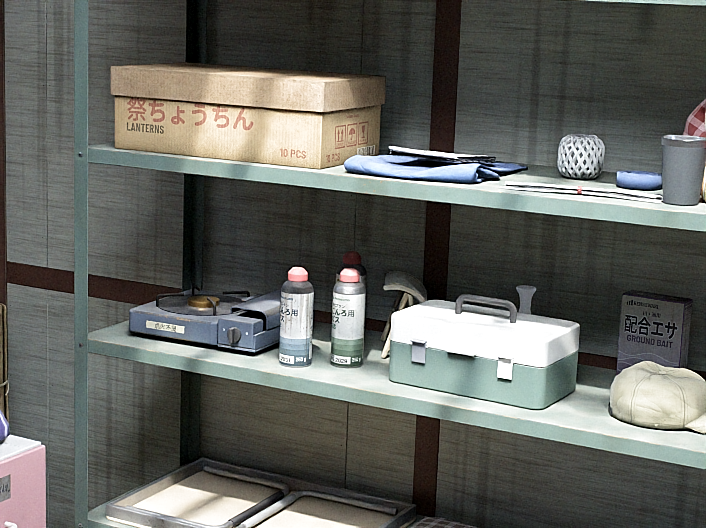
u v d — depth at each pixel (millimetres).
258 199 3382
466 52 3072
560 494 3128
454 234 3152
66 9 3564
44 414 3808
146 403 3638
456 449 3233
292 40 3271
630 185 2669
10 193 3745
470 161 2755
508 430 2644
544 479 3141
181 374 3497
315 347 3086
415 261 3209
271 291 3405
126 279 3606
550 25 2973
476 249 3133
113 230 3602
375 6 3158
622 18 2899
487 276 3130
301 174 2770
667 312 2805
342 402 3358
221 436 3541
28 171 3704
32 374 3806
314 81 2760
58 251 3698
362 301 2914
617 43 2912
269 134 2831
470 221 3129
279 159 2830
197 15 3353
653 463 3015
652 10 2867
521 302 2970
